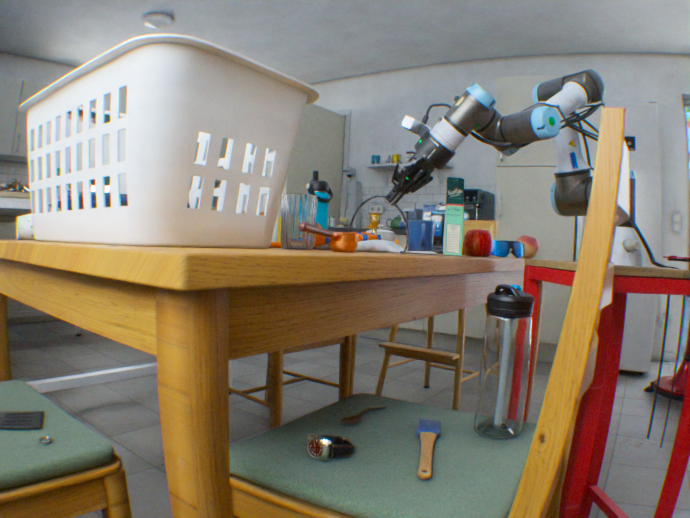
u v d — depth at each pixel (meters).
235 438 1.809
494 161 4.083
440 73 4.325
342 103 4.924
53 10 2.821
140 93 0.564
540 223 3.318
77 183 0.674
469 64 4.164
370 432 0.746
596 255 0.398
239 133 0.683
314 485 0.555
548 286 3.295
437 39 3.746
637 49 3.248
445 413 0.848
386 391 2.596
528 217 3.366
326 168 4.709
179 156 0.602
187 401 0.431
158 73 0.558
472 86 0.902
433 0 3.050
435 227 1.577
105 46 3.717
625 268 0.765
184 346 0.430
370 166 4.499
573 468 0.785
